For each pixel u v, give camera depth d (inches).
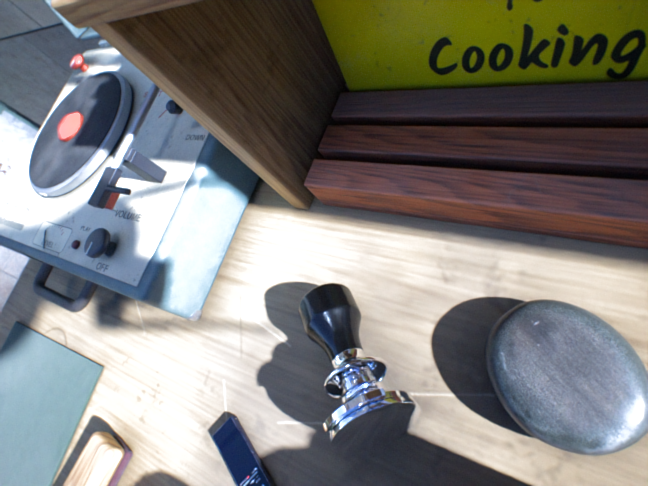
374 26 13.14
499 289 11.92
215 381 15.35
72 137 19.43
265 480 12.77
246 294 16.18
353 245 14.73
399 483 11.29
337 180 14.15
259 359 14.81
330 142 14.94
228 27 11.96
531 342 9.96
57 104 23.41
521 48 11.68
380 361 11.31
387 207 13.99
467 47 12.35
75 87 21.43
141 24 10.02
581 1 10.15
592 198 10.22
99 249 15.06
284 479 12.80
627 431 8.76
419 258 13.40
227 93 12.31
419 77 13.91
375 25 13.10
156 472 15.09
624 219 9.76
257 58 12.98
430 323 12.47
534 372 9.70
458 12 11.65
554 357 9.64
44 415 18.87
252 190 17.43
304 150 15.43
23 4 53.99
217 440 14.01
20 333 22.22
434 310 12.56
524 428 9.75
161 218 15.15
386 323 13.11
